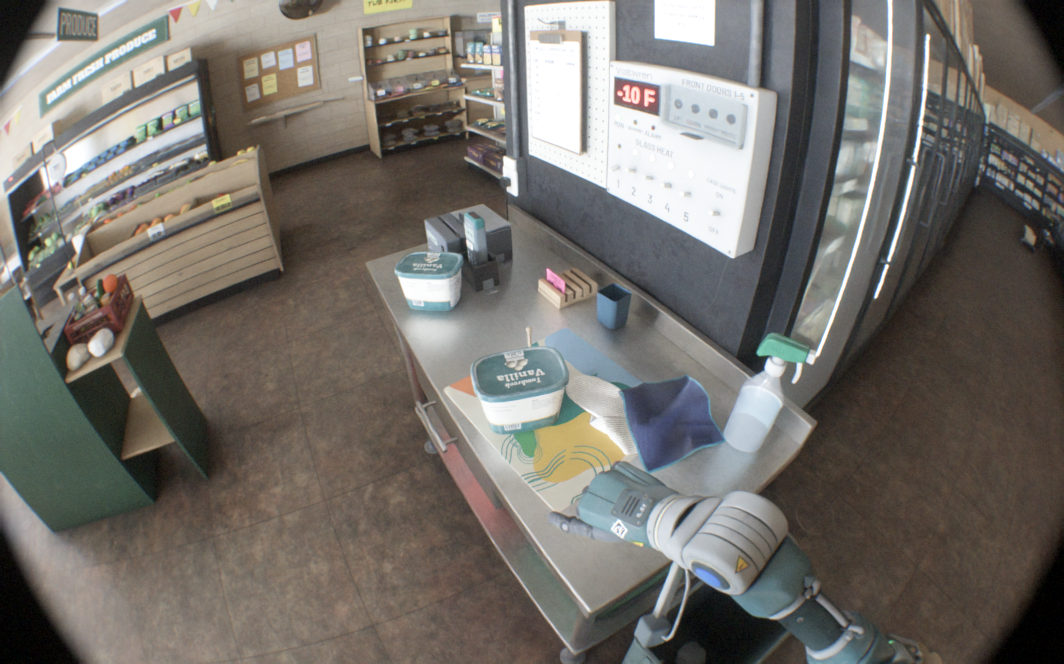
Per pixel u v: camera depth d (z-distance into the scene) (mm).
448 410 879
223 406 2014
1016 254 3621
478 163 4625
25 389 780
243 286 2965
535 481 737
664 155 796
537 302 1172
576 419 850
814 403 1590
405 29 5287
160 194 2534
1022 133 4946
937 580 972
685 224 814
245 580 1238
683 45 718
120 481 1255
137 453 1318
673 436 796
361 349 2422
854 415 1858
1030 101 3619
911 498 1374
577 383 922
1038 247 4075
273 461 1757
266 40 4314
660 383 917
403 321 1119
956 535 1105
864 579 1139
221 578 1213
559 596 1118
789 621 266
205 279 2683
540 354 834
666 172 808
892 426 1749
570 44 925
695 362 969
